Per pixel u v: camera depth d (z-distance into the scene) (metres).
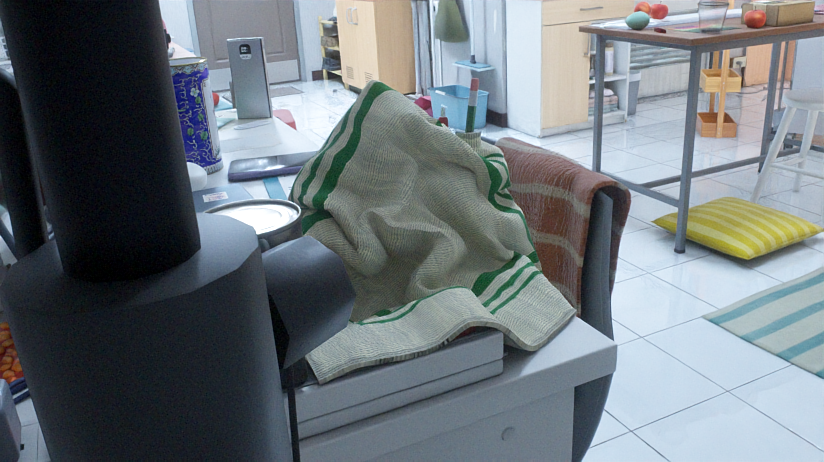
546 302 0.570
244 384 0.088
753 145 3.610
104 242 0.080
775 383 1.711
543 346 0.529
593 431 0.697
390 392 0.459
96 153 0.076
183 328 0.079
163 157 0.081
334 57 6.099
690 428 1.577
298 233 0.495
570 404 0.542
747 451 1.493
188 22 5.653
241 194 0.859
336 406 0.445
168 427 0.082
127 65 0.075
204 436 0.085
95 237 0.080
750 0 4.797
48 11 0.071
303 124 4.650
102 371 0.078
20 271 0.086
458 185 0.595
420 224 0.562
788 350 1.828
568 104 3.952
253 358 0.088
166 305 0.077
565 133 4.042
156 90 0.079
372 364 0.449
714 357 1.835
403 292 0.589
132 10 0.075
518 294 0.577
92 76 0.074
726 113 3.975
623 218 0.697
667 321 2.022
